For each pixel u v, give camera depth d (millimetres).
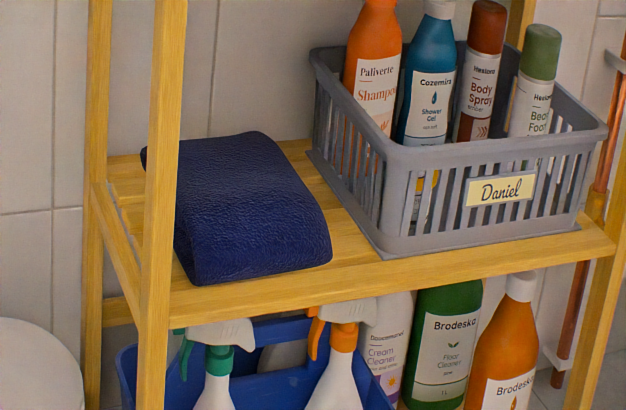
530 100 1220
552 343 1676
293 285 1050
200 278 1010
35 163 1200
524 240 1181
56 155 1208
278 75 1289
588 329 1258
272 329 1215
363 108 1202
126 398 1221
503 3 1390
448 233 1131
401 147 1060
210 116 1274
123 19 1180
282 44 1276
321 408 1199
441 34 1225
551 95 1228
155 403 1008
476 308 1409
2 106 1159
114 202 1264
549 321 1662
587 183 1582
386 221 1100
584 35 1470
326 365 1270
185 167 1115
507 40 1387
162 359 992
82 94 1193
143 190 1162
